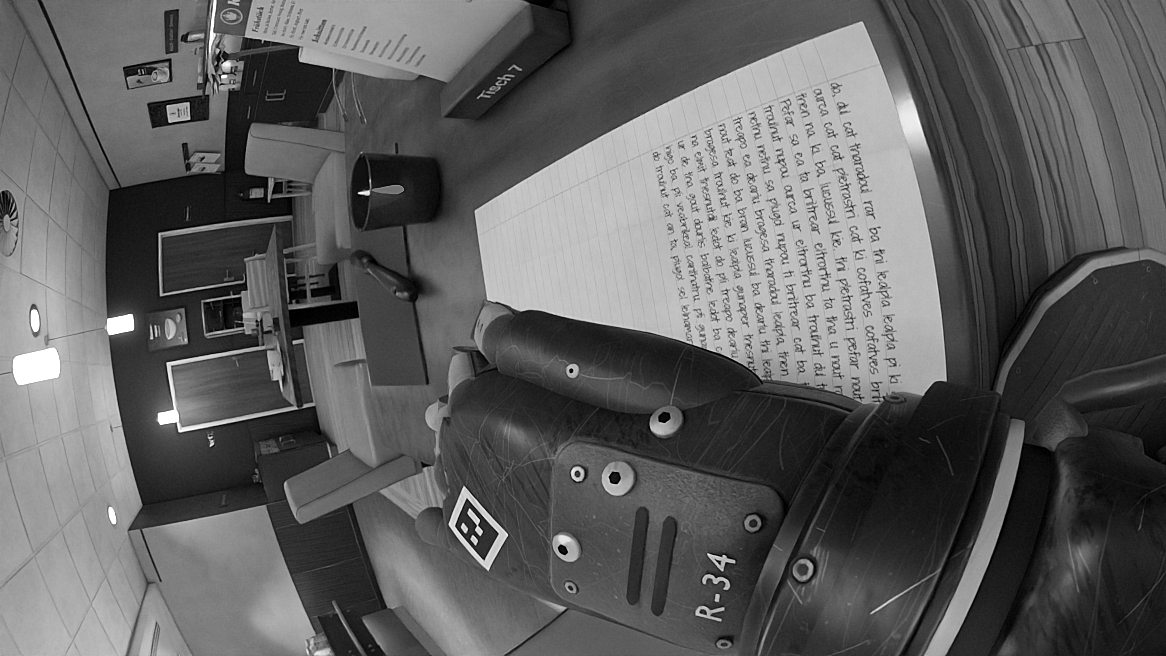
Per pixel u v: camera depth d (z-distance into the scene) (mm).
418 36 269
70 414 2323
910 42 648
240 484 5087
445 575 2885
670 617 75
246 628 3868
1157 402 262
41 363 972
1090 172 434
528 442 90
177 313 4675
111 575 2220
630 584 79
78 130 2354
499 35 264
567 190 282
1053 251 529
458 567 2652
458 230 391
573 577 86
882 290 159
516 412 94
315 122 4312
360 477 1788
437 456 117
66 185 2301
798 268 185
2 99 941
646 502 77
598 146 258
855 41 145
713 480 72
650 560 76
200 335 4910
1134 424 293
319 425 5934
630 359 89
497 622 2391
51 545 1362
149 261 4392
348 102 636
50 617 1019
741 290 207
